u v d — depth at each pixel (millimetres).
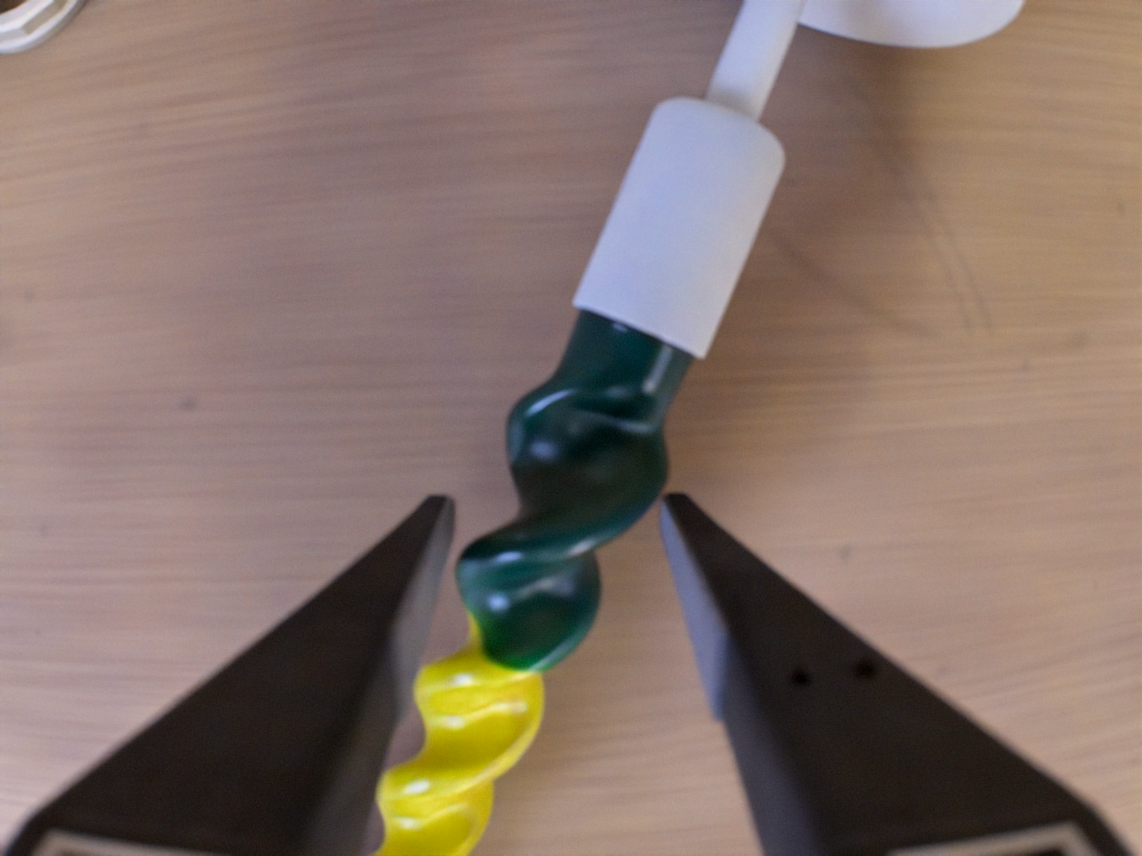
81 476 180
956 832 61
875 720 80
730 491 182
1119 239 186
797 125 185
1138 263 186
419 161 183
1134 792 182
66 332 181
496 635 149
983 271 185
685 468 182
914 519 183
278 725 80
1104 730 182
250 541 180
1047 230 186
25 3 173
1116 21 189
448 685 148
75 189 182
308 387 181
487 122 184
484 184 184
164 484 180
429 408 182
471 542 150
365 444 181
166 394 181
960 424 184
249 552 180
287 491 180
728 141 136
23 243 181
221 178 182
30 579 178
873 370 184
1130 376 185
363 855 178
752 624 104
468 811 160
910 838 61
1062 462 184
